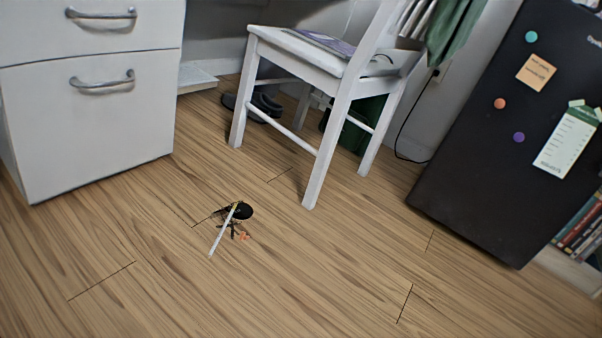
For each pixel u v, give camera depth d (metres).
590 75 0.675
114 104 0.671
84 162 0.681
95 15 0.495
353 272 0.810
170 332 0.548
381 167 1.359
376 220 1.028
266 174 1.058
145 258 0.660
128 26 0.598
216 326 0.587
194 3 1.325
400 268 0.873
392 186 1.248
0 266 0.516
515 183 0.873
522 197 0.874
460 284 0.886
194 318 0.586
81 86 0.556
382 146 1.554
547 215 0.847
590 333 0.833
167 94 0.787
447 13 0.635
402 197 1.201
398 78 0.997
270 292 0.688
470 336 0.733
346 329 0.665
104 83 0.582
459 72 1.285
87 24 0.526
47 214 0.660
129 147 0.774
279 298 0.682
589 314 0.917
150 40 0.660
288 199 0.981
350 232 0.939
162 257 0.677
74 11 0.479
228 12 1.519
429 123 1.433
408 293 0.802
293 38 0.919
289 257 0.789
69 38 0.512
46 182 0.619
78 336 0.482
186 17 1.334
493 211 0.937
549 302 0.922
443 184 1.001
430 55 0.716
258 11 1.692
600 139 0.706
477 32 1.190
